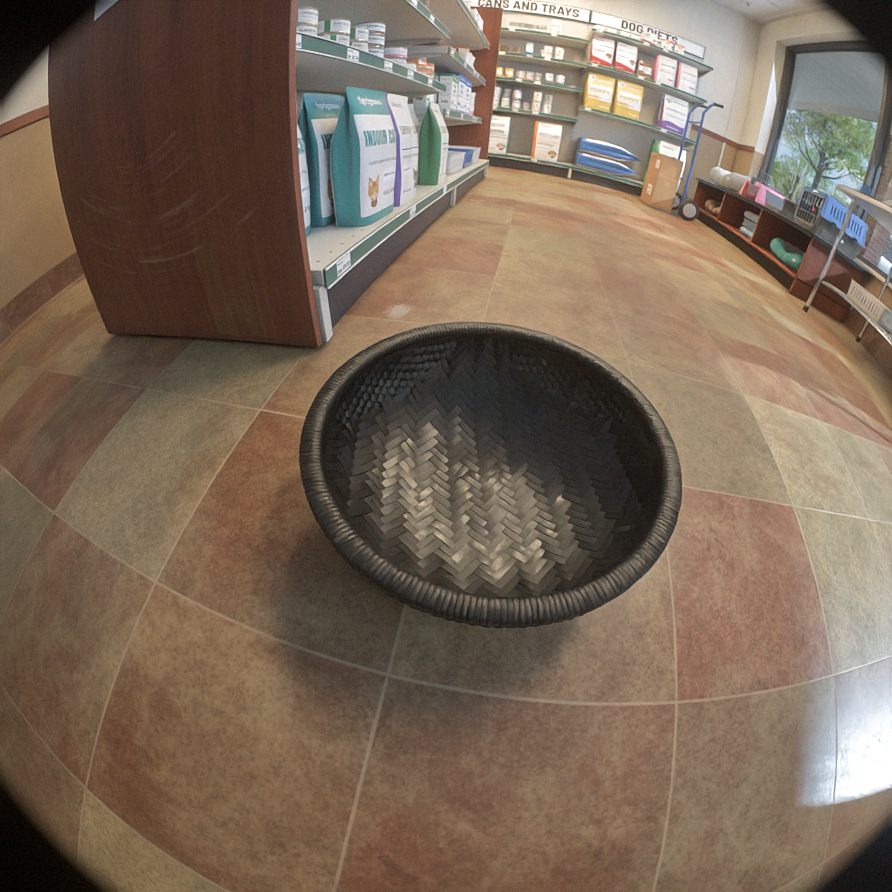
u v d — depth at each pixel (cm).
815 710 24.3
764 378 74.1
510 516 43.8
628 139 273.3
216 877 12.0
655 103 233.9
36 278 82.6
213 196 42.0
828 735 21.1
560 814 21.7
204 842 14.6
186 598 32.5
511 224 132.9
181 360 61.3
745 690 28.5
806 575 38.2
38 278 83.7
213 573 35.1
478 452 49.9
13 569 26.2
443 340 48.2
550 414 50.6
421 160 108.5
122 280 54.7
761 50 132.8
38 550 30.0
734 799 19.5
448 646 33.3
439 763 25.3
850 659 27.7
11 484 35.4
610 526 38.9
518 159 287.9
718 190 249.8
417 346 47.1
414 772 24.5
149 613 30.1
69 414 49.0
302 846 17.5
